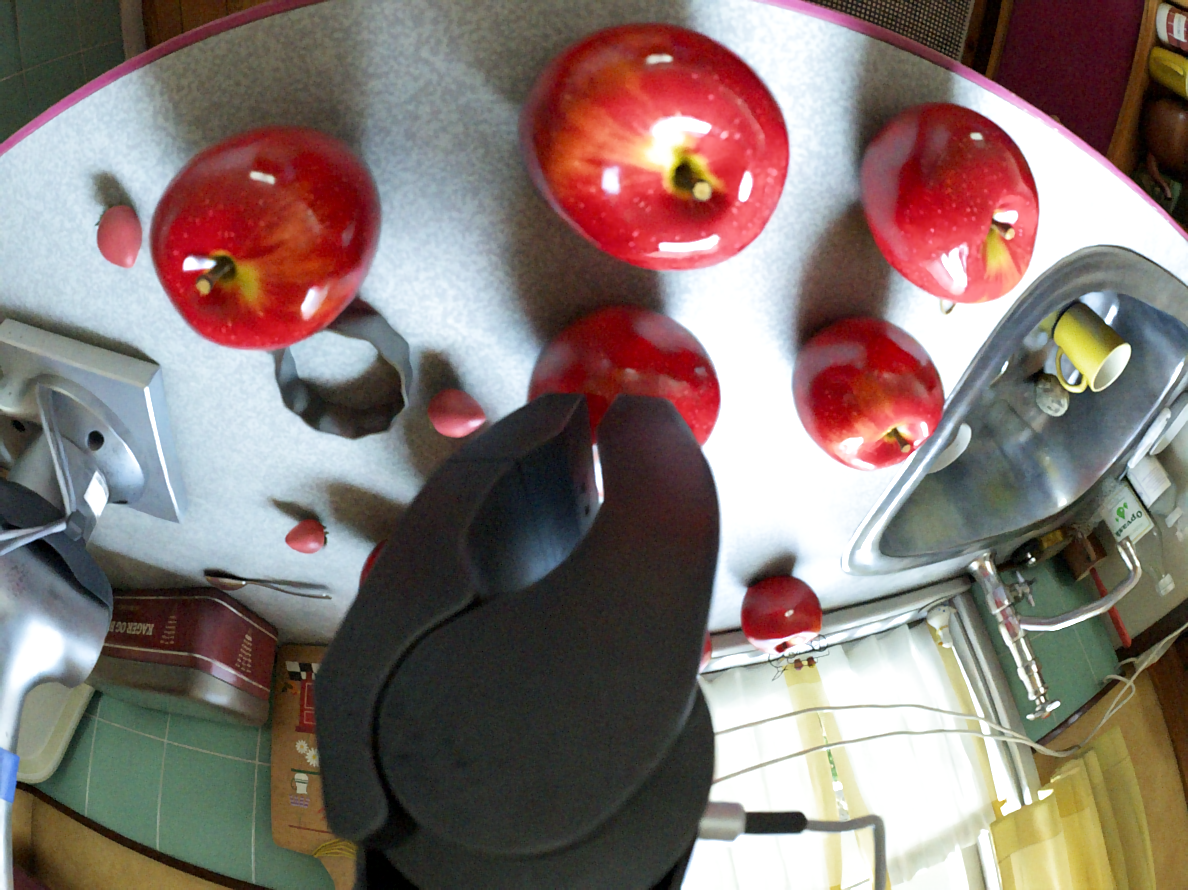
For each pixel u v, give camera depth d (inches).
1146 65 10.34
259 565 12.75
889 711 20.04
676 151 4.03
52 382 5.63
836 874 13.90
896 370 6.90
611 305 7.21
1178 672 16.08
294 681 16.60
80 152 3.76
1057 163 5.98
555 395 5.69
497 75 5.09
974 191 4.30
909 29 25.37
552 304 7.89
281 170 3.68
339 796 2.09
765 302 8.33
